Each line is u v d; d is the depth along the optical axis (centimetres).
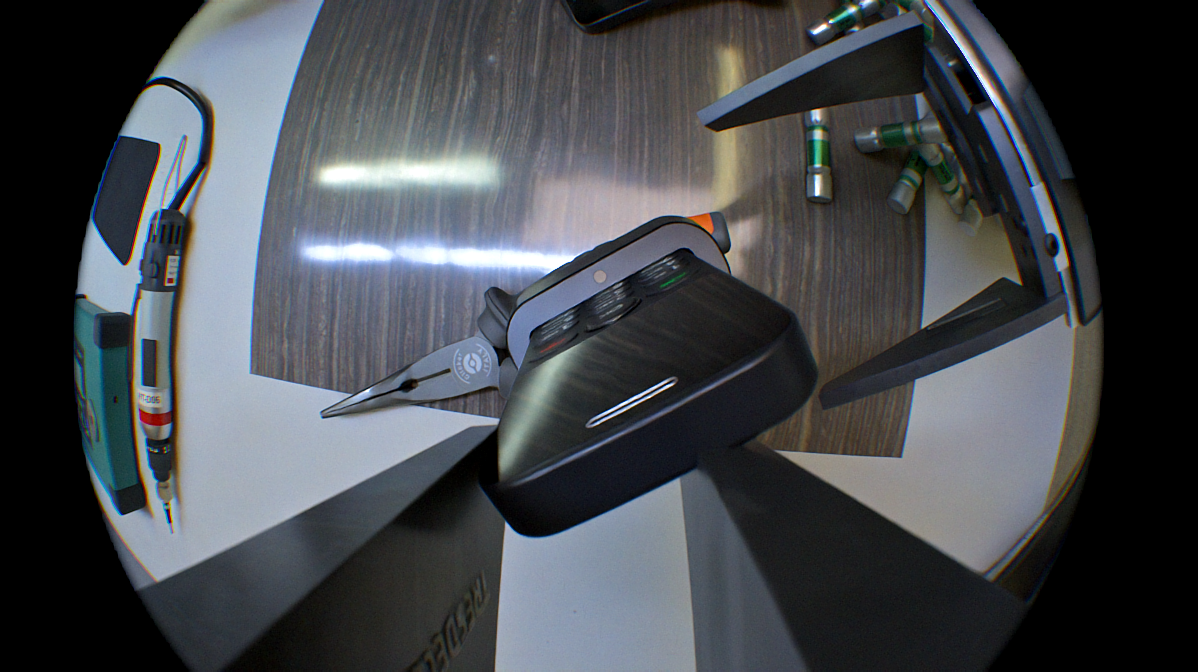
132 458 30.7
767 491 5.2
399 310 26.7
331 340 27.4
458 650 6.1
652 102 24.4
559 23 24.7
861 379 11.5
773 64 23.4
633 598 26.3
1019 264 11.5
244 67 28.0
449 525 6.7
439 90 25.7
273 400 28.6
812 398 24.2
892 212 23.1
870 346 23.7
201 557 31.2
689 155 24.3
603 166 24.9
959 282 22.9
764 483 5.5
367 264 26.8
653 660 26.4
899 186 21.9
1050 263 8.0
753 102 11.8
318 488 28.5
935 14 8.4
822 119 22.0
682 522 25.7
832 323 23.9
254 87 27.8
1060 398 21.8
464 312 26.2
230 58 28.2
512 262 25.8
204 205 28.8
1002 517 22.9
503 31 25.1
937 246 23.0
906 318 23.3
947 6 7.5
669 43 24.0
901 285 23.2
